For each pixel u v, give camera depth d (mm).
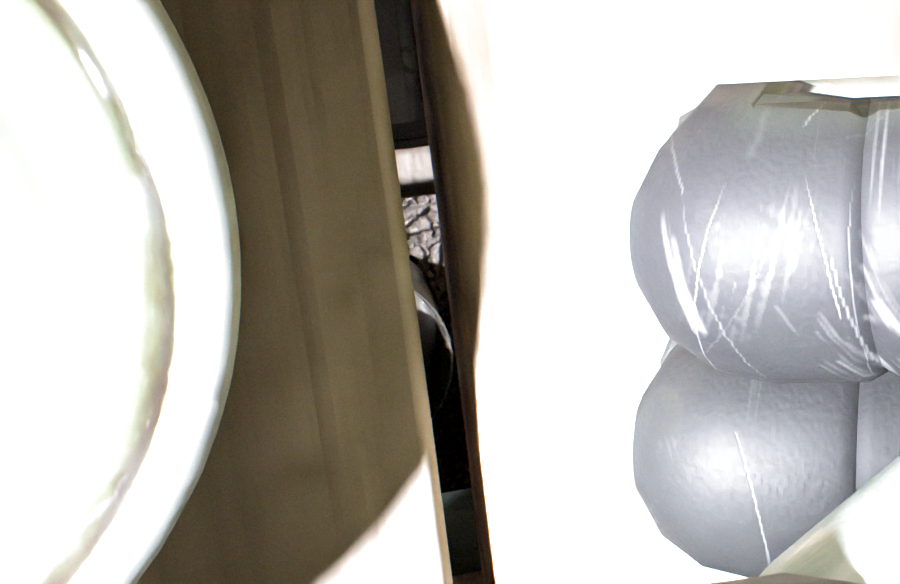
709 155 90
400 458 199
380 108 186
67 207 168
